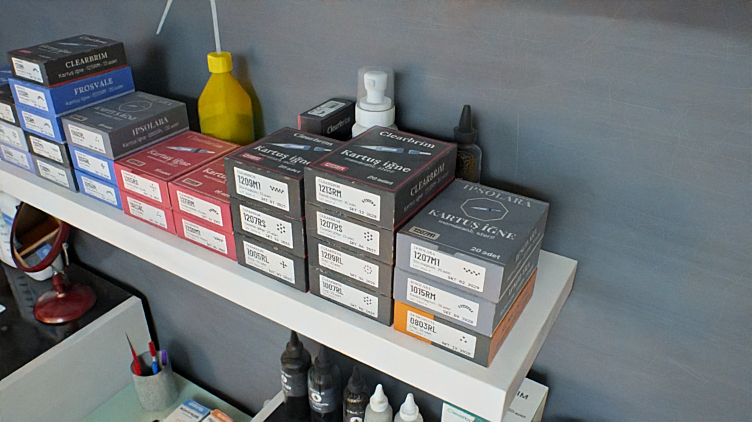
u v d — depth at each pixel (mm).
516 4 578
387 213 499
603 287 662
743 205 543
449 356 528
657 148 564
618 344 683
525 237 500
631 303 651
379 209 502
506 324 530
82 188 781
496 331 504
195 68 872
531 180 653
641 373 683
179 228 686
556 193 643
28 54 733
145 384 1154
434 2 624
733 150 528
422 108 690
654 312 640
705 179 552
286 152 593
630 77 550
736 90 506
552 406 779
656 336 651
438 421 921
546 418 794
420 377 541
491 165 673
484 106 645
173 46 878
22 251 1113
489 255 474
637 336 665
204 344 1225
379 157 549
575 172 621
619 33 539
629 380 696
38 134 776
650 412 699
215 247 662
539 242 564
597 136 592
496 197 561
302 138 626
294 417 962
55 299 1185
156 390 1168
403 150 564
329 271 574
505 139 649
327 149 601
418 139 588
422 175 524
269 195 569
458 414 689
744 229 552
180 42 866
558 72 585
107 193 750
